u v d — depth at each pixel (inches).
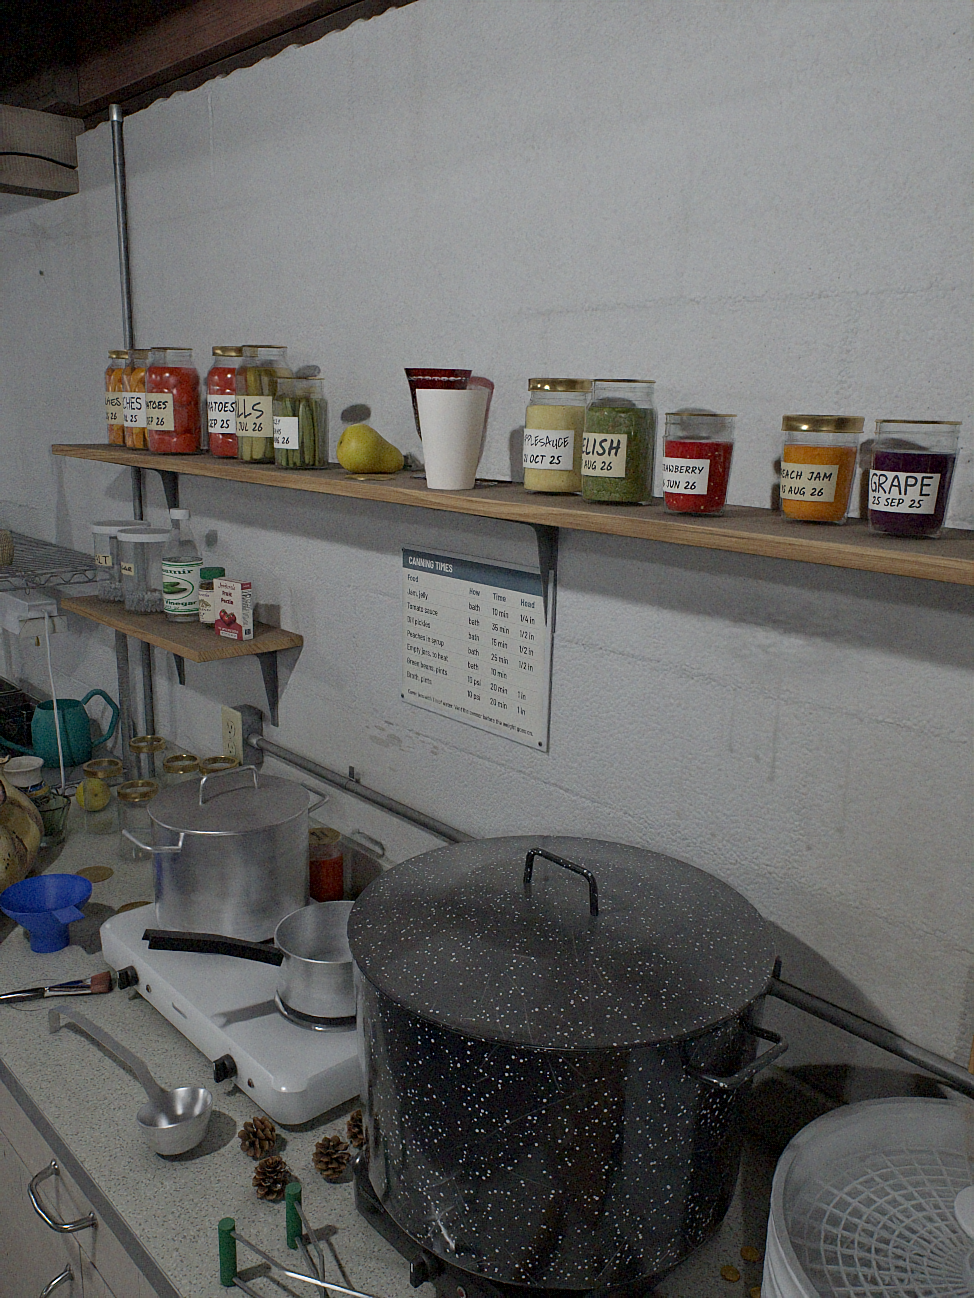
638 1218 34.63
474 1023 33.16
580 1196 33.89
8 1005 56.67
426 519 59.92
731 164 42.46
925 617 39.31
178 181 74.65
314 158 62.69
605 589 50.74
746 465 43.98
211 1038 50.84
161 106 74.90
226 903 55.89
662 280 45.75
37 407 100.07
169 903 56.83
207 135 70.97
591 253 48.39
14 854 67.89
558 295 50.22
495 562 55.82
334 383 64.46
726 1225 42.70
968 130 35.72
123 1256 45.96
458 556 57.95
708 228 43.67
